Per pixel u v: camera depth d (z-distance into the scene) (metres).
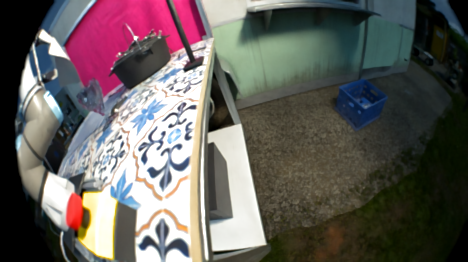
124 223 0.092
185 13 0.562
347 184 0.847
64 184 0.103
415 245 0.286
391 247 0.415
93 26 0.347
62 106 2.173
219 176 0.691
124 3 0.370
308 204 0.840
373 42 1.143
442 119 0.731
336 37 1.153
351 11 0.919
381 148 0.925
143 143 0.199
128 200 0.131
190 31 0.645
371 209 0.660
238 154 0.944
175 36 0.642
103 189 0.148
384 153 0.887
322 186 0.895
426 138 0.761
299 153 1.113
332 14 0.966
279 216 0.834
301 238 0.704
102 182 0.154
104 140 0.253
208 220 0.166
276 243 0.718
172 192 0.133
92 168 0.193
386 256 0.390
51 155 0.398
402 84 1.364
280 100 1.587
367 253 0.477
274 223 0.809
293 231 0.748
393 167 0.782
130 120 0.270
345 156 0.990
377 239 0.513
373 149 0.947
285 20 1.010
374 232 0.556
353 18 0.978
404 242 0.374
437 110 0.854
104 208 0.075
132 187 0.144
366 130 1.082
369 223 0.614
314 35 1.133
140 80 0.450
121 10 0.393
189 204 0.124
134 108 0.309
